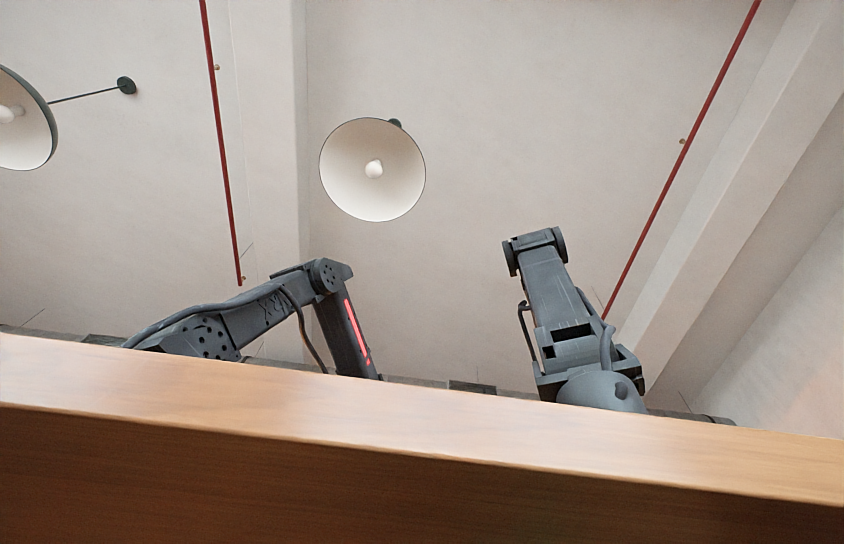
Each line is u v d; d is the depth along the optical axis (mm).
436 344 3564
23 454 198
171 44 2370
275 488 205
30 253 3208
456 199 2823
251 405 195
